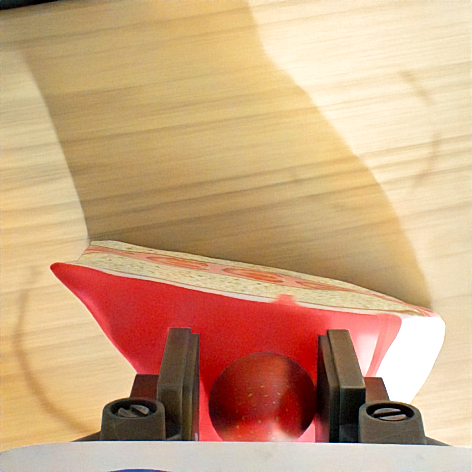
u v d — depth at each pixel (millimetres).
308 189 318
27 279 317
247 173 317
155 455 167
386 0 316
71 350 319
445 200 320
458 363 322
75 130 315
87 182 316
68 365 319
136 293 255
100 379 319
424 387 323
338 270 320
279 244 319
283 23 315
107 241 312
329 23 316
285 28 316
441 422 323
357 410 211
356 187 319
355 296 281
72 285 253
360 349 255
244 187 318
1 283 317
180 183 317
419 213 320
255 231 318
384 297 296
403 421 200
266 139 317
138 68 315
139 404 210
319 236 319
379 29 316
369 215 319
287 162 318
